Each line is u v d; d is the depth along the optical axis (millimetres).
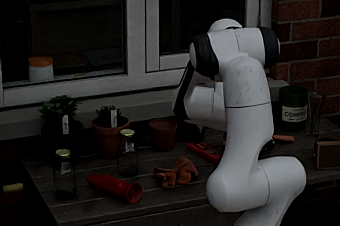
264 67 2198
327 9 3185
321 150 2789
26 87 2944
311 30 3191
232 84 2094
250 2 3126
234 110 2099
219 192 2082
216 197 2089
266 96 2103
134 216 2580
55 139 2775
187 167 2737
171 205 2606
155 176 2731
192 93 2535
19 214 3024
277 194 2129
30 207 2962
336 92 3322
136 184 2595
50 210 2561
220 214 2678
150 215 2591
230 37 2159
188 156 2910
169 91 3103
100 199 2625
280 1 3105
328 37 3227
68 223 2505
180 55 3099
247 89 2082
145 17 3007
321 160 2799
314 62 3242
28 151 2924
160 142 2925
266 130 2103
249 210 2216
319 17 3184
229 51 2147
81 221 2517
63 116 2756
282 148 2968
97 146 2899
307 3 3147
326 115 3341
